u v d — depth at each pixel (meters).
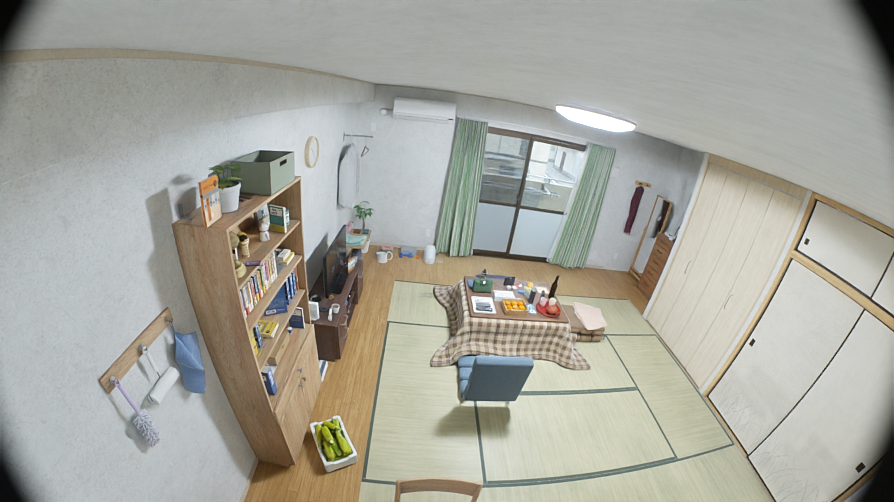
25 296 0.414
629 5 0.224
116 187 0.720
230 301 1.189
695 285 3.184
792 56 0.164
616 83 0.685
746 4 0.134
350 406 2.413
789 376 1.788
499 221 5.001
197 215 1.124
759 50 0.190
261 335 1.566
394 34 0.582
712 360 2.738
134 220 0.821
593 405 2.663
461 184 4.504
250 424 1.594
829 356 1.442
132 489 0.694
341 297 3.005
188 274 1.128
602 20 0.288
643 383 2.934
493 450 2.207
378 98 4.081
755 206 2.376
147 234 0.895
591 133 4.324
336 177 3.545
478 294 3.417
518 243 5.137
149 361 0.870
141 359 0.863
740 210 2.575
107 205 0.692
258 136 1.648
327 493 1.725
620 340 3.585
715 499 1.671
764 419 1.927
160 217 0.957
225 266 1.115
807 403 1.528
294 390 1.842
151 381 0.907
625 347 3.468
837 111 0.204
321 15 0.432
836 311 1.448
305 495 1.677
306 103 1.822
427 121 4.168
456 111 4.192
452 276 4.508
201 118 0.883
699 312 3.062
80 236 0.597
